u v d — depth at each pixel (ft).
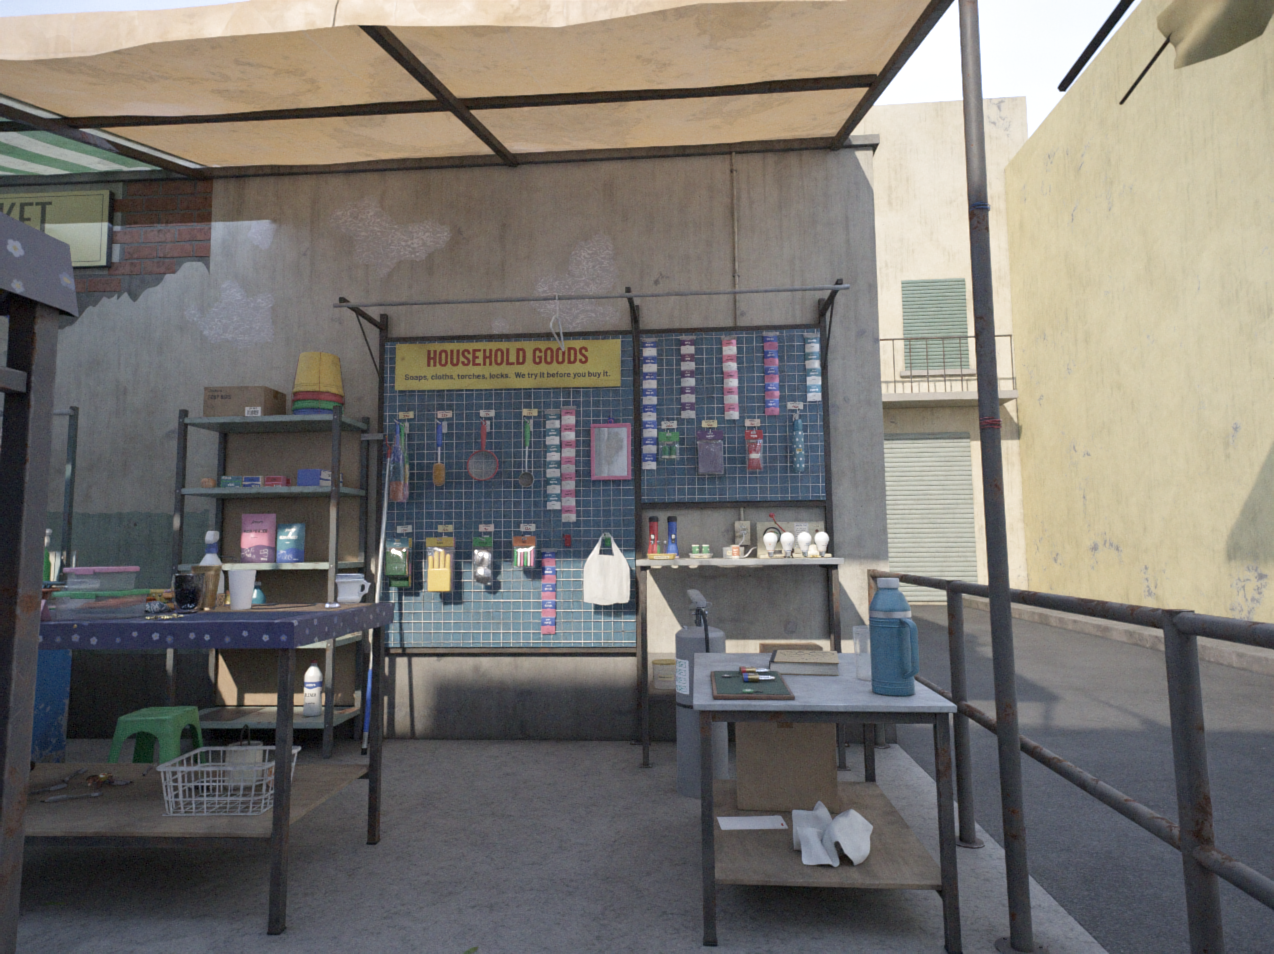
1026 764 11.033
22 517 2.426
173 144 12.165
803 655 7.941
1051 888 7.096
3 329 13.268
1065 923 6.438
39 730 10.749
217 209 13.937
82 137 11.185
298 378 12.563
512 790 10.022
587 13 7.009
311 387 12.459
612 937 6.244
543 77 9.269
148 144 12.462
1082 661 20.531
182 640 6.596
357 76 9.208
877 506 12.520
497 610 12.702
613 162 13.427
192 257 13.885
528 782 10.353
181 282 13.860
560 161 13.461
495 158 13.503
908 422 41.058
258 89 9.363
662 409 12.797
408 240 13.594
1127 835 8.369
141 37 7.308
